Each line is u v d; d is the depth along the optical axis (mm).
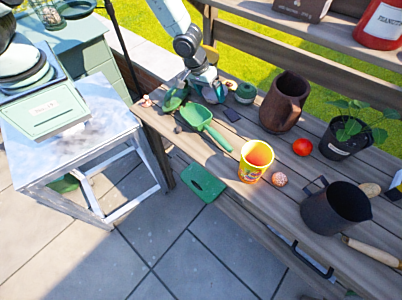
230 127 712
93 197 1273
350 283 520
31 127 620
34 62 554
